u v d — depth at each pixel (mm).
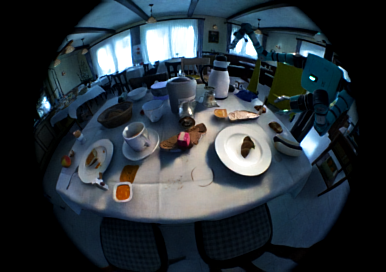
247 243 272
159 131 383
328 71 170
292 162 274
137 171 267
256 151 308
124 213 177
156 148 328
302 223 468
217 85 500
